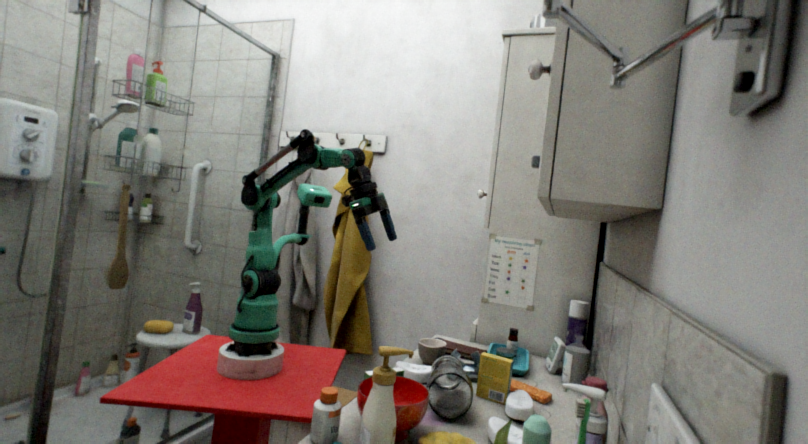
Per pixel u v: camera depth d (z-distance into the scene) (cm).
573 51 58.9
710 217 36.8
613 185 56.5
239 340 91.0
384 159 192.5
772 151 27.2
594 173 57.4
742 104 29.4
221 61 227.4
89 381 219.3
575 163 58.3
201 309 203.1
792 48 26.4
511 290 126.9
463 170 179.5
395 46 192.8
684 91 50.7
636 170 55.6
